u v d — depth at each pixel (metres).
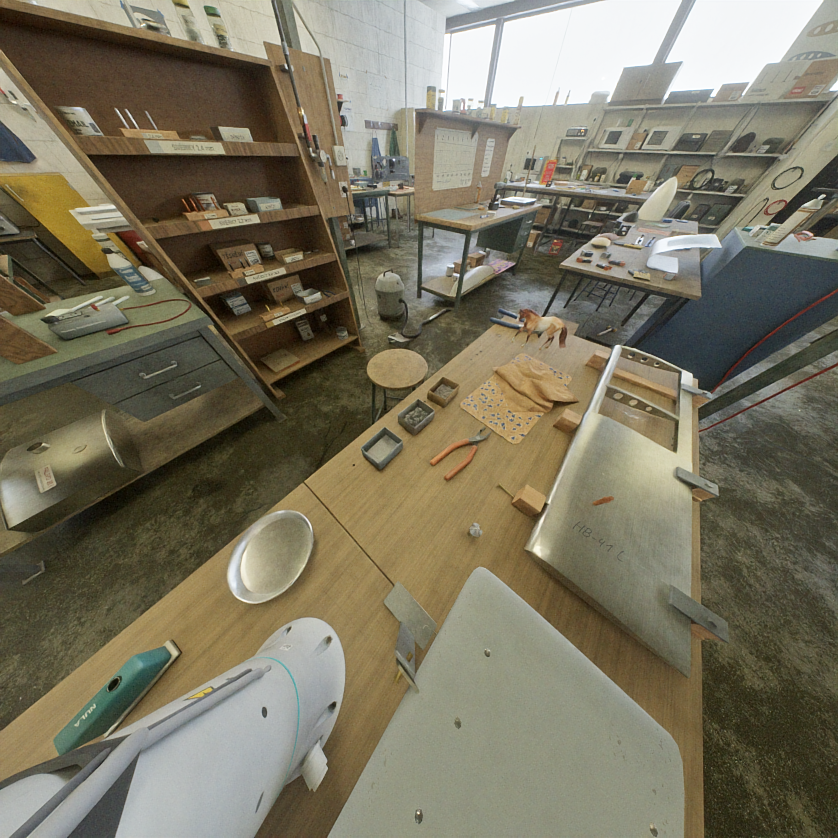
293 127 1.137
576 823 0.171
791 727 0.778
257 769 0.162
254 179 1.271
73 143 0.754
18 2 0.627
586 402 0.676
